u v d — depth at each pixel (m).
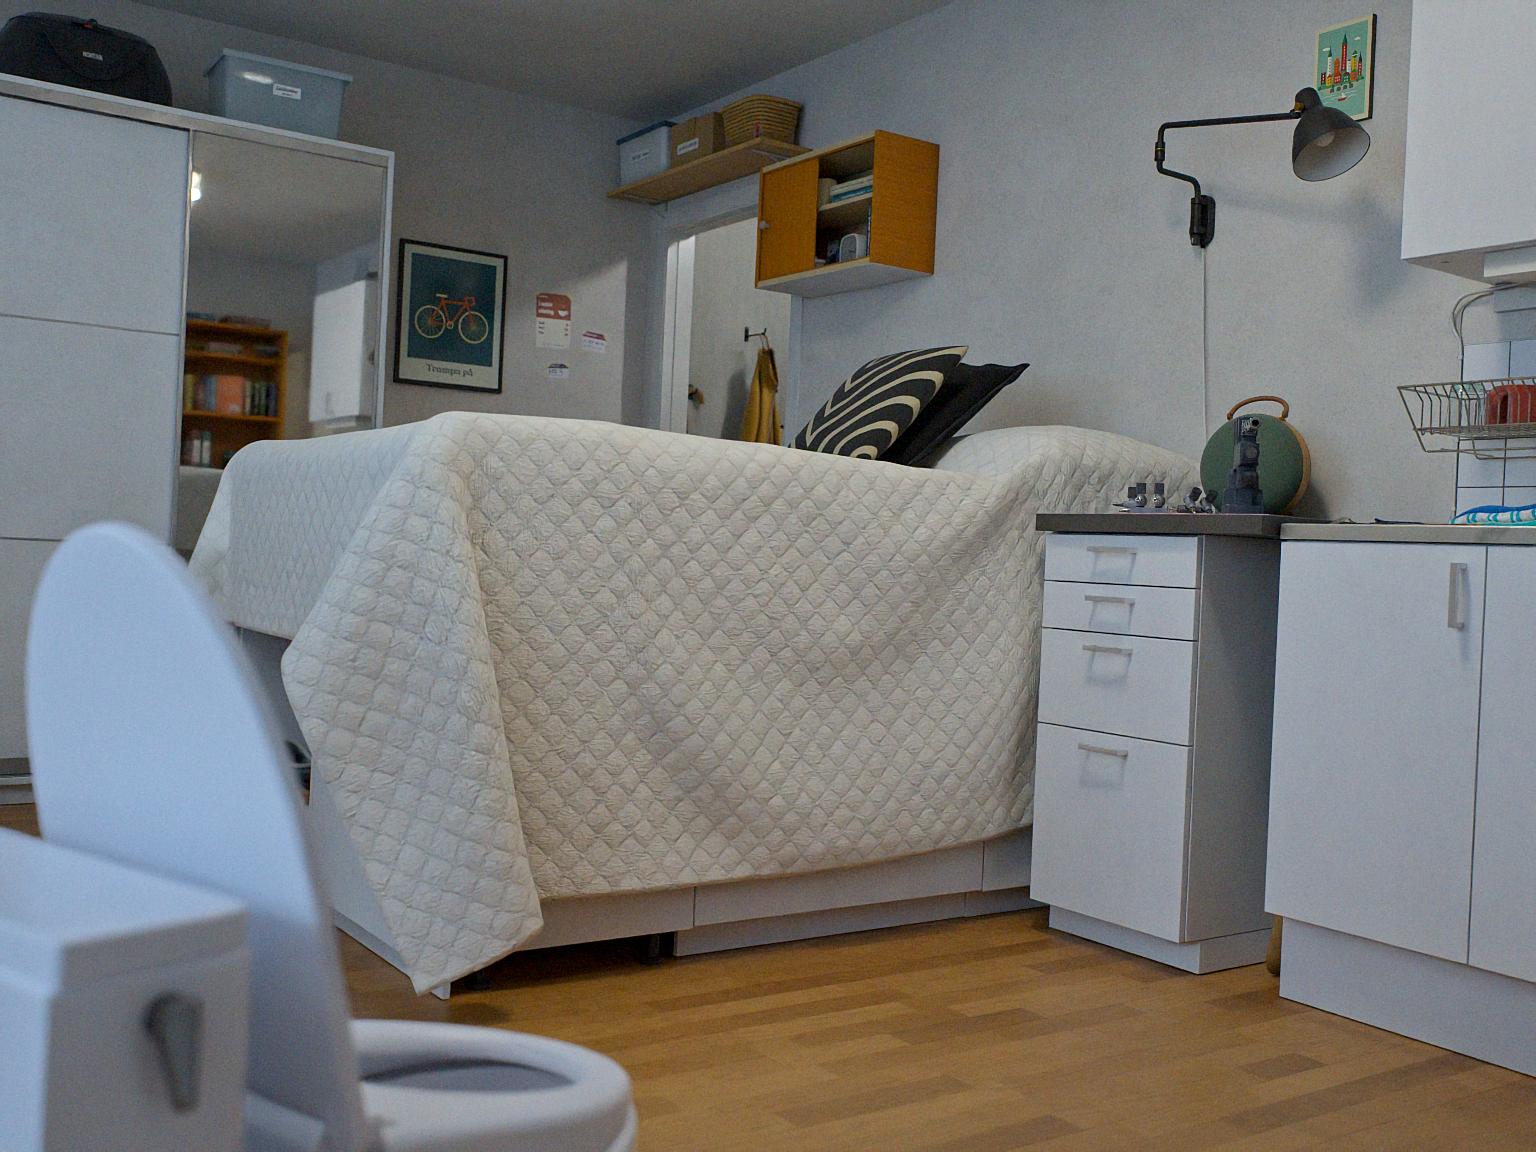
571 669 2.632
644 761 2.736
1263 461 3.270
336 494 2.802
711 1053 2.350
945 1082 2.267
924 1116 2.124
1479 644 2.452
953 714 3.147
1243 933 3.011
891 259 4.415
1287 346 3.472
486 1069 1.286
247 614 3.246
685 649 2.762
